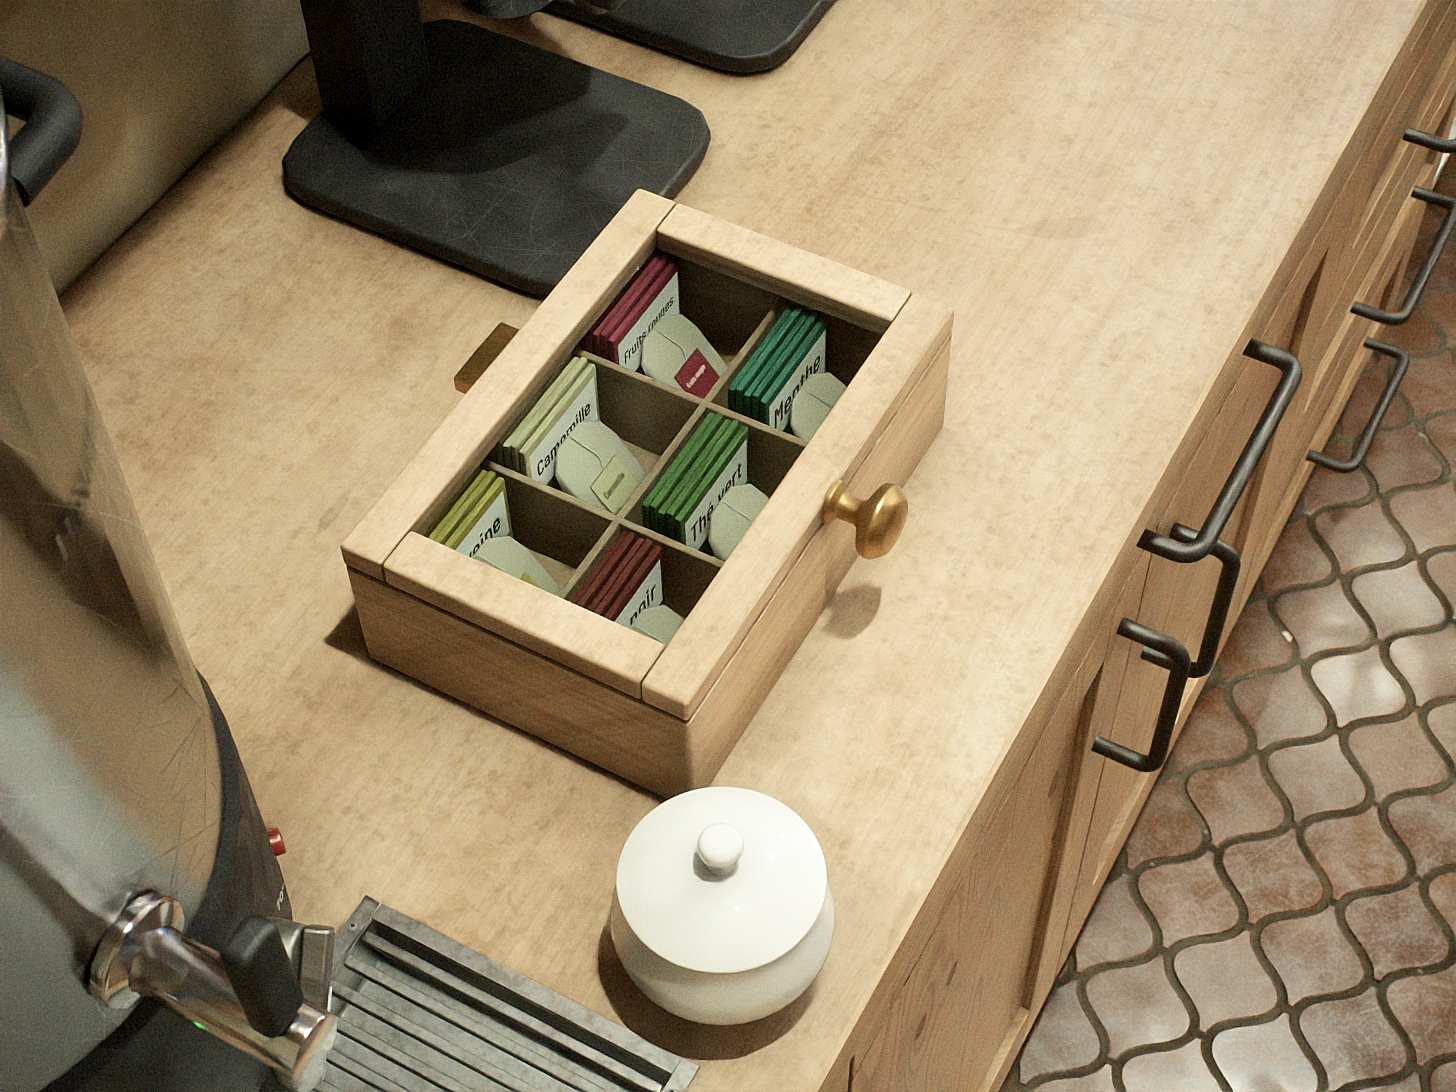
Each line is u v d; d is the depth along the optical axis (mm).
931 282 1113
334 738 945
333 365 1083
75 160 1090
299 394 1071
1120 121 1187
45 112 648
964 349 1083
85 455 609
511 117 1172
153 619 678
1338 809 1953
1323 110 1190
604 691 881
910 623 979
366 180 1143
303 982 793
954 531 1012
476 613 888
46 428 577
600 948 881
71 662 612
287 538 1015
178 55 1131
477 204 1130
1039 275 1115
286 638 979
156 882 703
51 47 1042
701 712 876
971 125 1187
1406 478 2190
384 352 1088
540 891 897
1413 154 1782
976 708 950
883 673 962
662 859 821
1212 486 1493
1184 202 1147
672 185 1140
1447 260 2382
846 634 976
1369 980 1850
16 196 573
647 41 1223
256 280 1121
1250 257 1120
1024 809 1282
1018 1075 1801
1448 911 1888
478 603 886
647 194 1036
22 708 595
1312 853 1926
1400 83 1504
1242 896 1900
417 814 921
